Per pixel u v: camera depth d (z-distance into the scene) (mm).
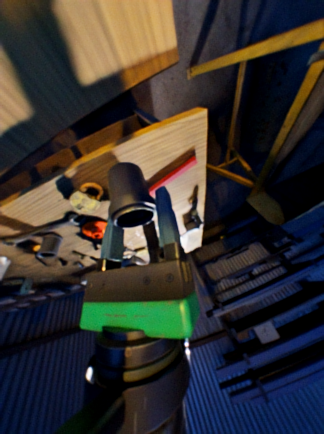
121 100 660
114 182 95
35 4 88
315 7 556
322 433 985
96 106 158
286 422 1079
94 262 470
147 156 206
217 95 781
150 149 198
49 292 605
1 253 265
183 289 52
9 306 601
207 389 1373
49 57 112
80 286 607
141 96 674
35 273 395
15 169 733
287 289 1757
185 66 621
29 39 100
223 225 2753
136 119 563
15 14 89
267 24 566
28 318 1037
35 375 907
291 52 541
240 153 1275
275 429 1068
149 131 175
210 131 982
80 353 1323
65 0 92
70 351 1241
